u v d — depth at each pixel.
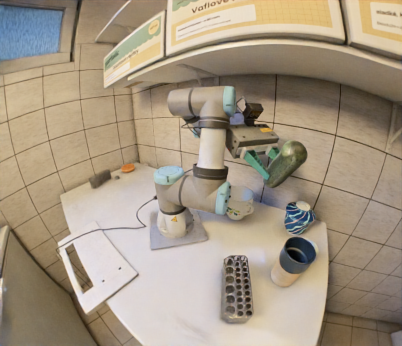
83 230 0.432
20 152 0.399
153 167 1.088
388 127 0.220
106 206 0.593
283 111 0.470
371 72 0.126
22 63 0.240
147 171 0.952
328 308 0.570
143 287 0.293
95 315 0.631
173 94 0.336
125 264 0.340
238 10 0.182
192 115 0.364
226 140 0.388
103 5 0.407
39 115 0.452
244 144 0.339
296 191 0.549
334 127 0.375
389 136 0.226
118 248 0.397
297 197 0.554
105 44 0.608
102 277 0.288
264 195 0.648
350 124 0.330
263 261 0.361
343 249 0.461
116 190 0.725
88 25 0.433
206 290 0.296
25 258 0.374
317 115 0.399
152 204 0.621
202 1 0.202
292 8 0.124
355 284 0.420
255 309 0.240
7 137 0.302
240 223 0.512
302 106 0.421
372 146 0.292
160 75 0.499
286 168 0.255
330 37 0.119
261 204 0.610
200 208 0.370
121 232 0.461
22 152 0.410
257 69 0.405
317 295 0.228
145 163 1.138
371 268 0.348
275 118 0.499
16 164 0.385
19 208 0.418
